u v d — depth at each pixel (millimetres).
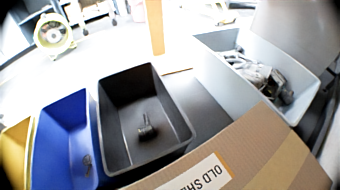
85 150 457
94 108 439
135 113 581
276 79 449
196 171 133
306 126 497
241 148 148
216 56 438
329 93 620
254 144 149
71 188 342
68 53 1034
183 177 129
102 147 290
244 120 174
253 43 625
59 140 412
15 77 870
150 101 626
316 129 445
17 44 1042
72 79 760
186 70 780
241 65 464
